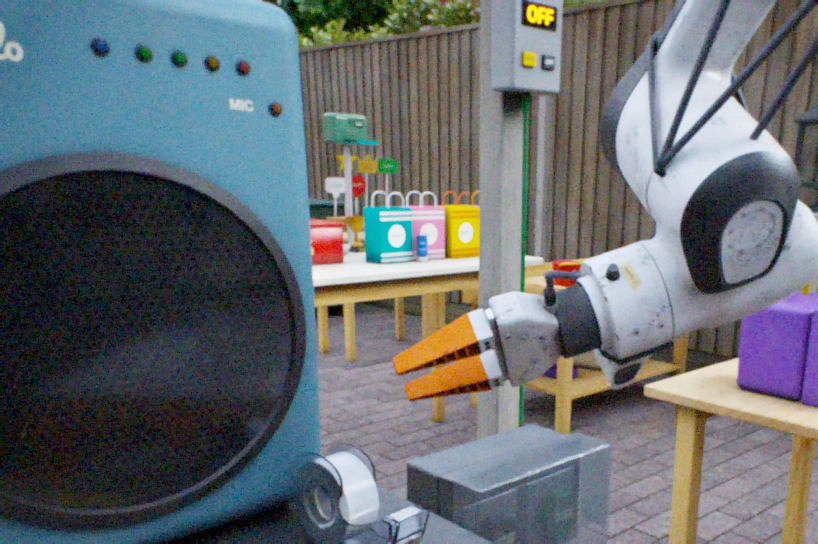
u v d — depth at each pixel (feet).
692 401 4.690
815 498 8.376
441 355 1.963
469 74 15.436
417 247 8.213
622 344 2.002
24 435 1.704
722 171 1.719
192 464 1.966
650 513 7.882
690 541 5.064
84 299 1.728
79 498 1.804
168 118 1.788
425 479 2.826
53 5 1.613
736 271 1.872
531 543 3.076
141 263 1.791
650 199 1.901
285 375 2.093
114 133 1.721
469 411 11.034
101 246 1.730
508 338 1.958
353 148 18.618
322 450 9.430
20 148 1.616
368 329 16.418
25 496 1.730
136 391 1.838
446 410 11.056
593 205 13.791
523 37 3.537
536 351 2.061
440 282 8.079
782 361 4.615
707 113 1.696
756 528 7.634
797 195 1.805
